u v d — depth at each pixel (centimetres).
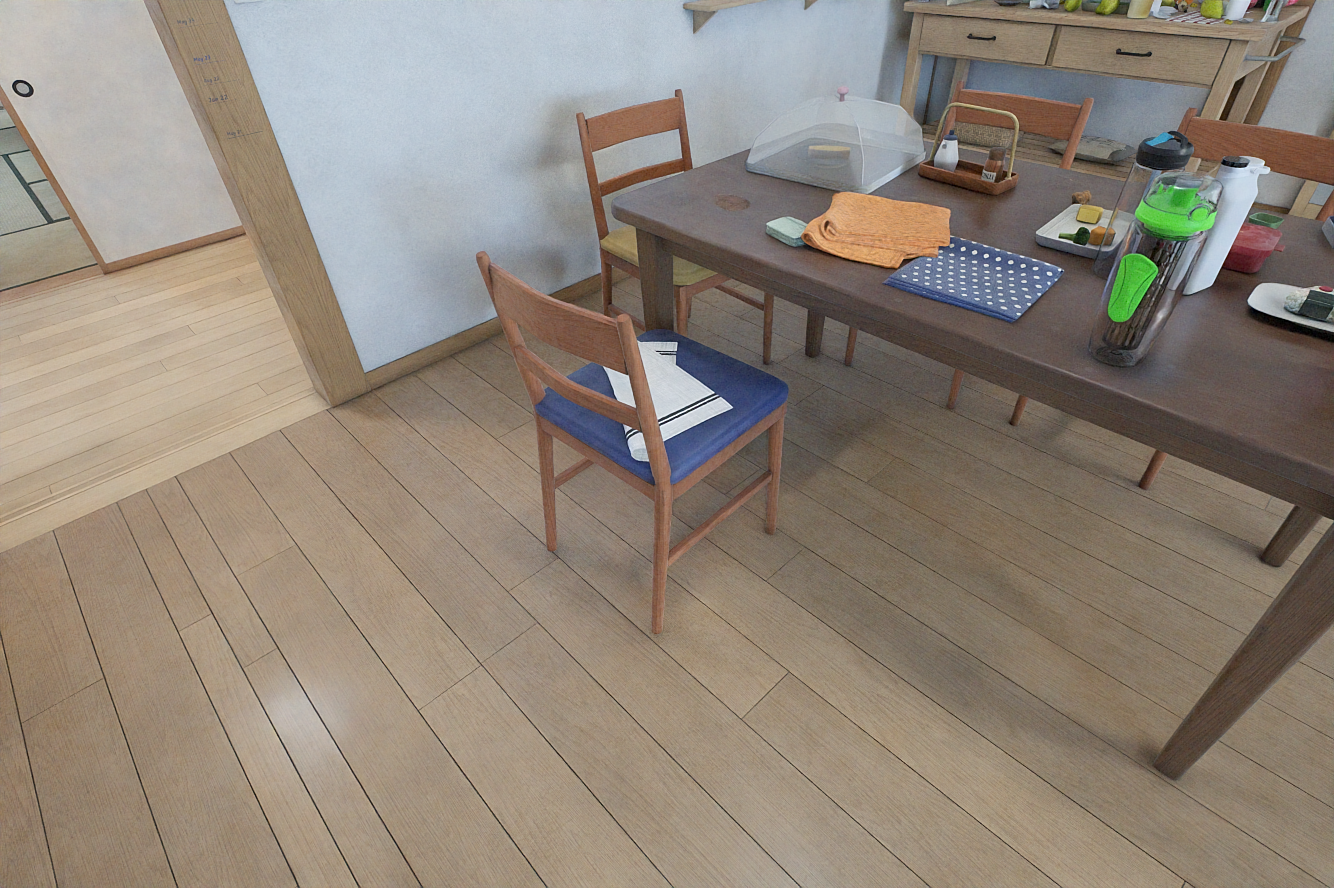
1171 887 115.2
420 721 143.4
